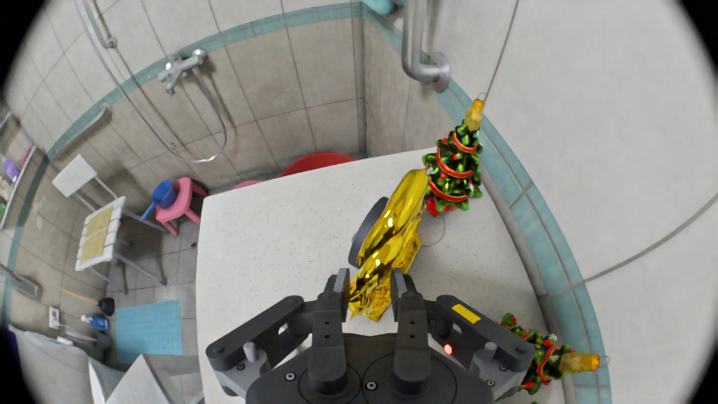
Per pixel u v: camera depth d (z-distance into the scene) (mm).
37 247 399
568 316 179
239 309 239
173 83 564
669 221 67
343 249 276
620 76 83
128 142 798
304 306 114
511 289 240
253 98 897
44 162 479
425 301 120
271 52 745
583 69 116
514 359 65
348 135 1242
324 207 305
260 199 316
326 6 640
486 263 258
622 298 111
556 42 129
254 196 319
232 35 631
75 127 540
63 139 525
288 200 313
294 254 274
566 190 175
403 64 326
